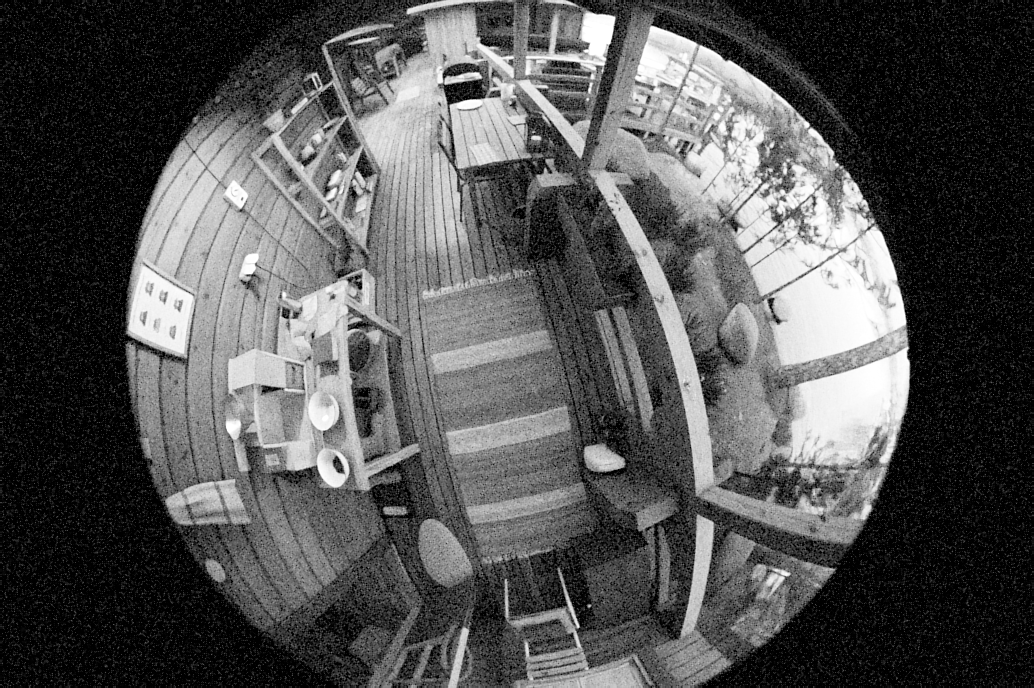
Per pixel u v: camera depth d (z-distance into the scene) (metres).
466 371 1.688
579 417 1.628
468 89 1.906
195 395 0.289
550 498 1.474
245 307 0.682
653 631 0.571
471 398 1.643
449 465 1.528
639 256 0.863
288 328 0.920
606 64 0.500
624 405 1.404
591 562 1.028
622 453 1.477
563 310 1.818
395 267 1.904
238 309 0.628
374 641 0.636
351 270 1.672
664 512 0.771
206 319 0.404
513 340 1.748
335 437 0.812
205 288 0.388
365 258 1.921
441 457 1.540
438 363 1.697
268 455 0.526
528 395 1.656
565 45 3.783
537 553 1.355
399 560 1.249
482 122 1.452
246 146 0.396
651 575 1.067
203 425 0.296
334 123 1.115
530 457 1.550
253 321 0.740
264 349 0.808
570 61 1.720
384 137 2.498
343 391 0.864
